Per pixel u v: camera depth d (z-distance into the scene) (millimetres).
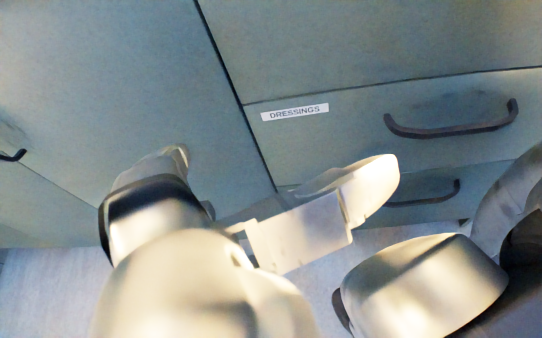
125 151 399
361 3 218
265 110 330
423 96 307
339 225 115
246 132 365
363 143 387
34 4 206
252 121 346
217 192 516
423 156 415
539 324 104
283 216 108
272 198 125
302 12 226
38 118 331
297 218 110
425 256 149
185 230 83
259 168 443
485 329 112
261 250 116
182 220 98
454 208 600
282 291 57
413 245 185
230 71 280
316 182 125
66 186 495
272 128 358
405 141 382
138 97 308
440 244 154
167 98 310
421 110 328
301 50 259
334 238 116
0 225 709
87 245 850
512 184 284
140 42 247
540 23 217
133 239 93
